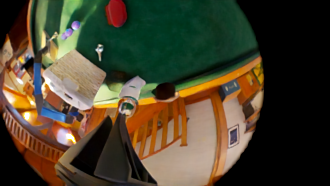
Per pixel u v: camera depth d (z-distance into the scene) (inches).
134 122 59.07
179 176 19.26
